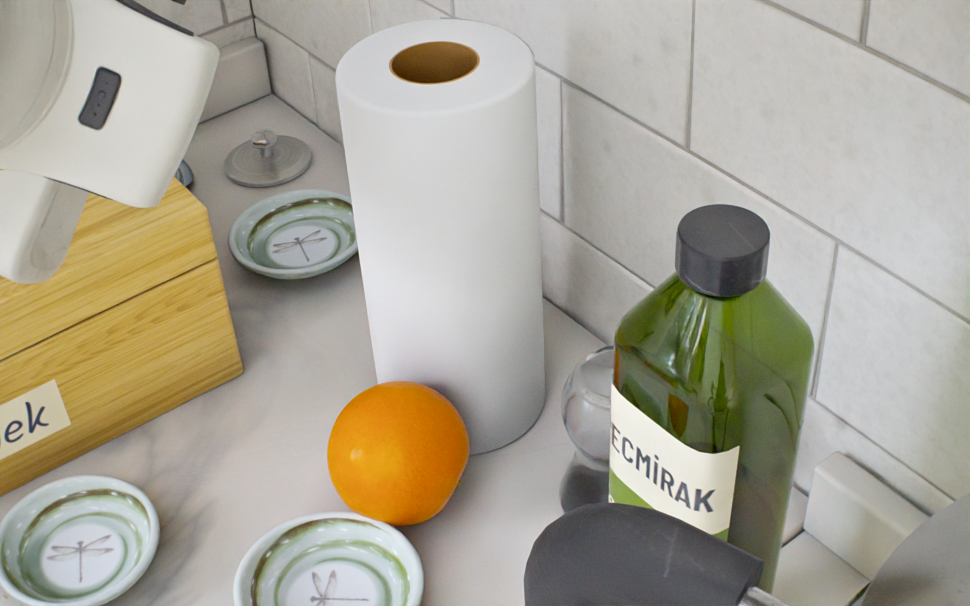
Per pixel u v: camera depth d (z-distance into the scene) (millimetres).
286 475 715
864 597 206
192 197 713
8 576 637
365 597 635
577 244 774
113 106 427
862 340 598
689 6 599
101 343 703
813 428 659
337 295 839
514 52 618
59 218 538
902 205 540
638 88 659
